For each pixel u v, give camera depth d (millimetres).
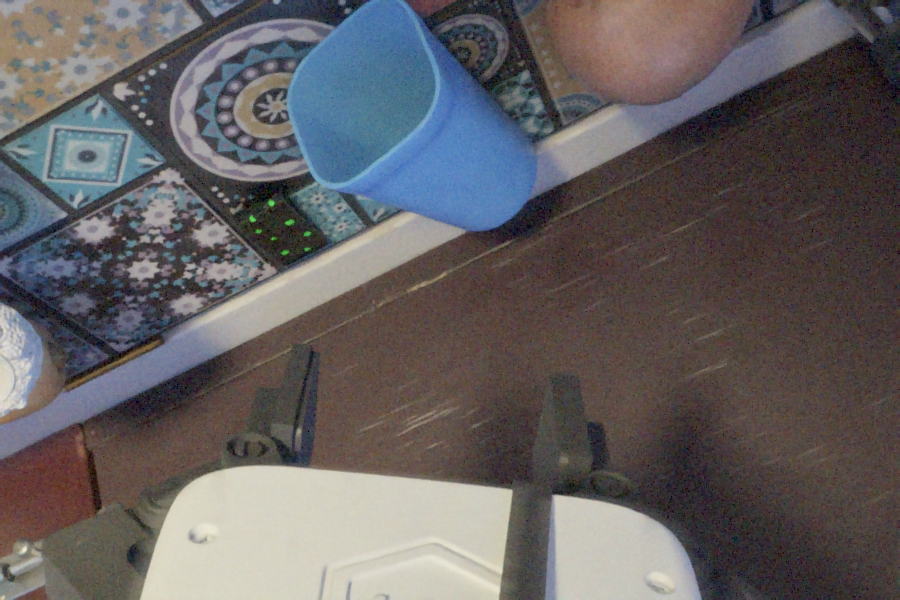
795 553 438
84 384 579
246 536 195
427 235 552
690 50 380
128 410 597
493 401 512
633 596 192
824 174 491
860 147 489
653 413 480
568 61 401
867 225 475
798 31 502
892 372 449
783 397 462
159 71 417
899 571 422
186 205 484
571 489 249
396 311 550
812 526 439
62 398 584
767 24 500
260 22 410
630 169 532
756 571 441
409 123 475
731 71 512
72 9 384
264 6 405
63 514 584
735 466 459
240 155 466
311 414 273
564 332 511
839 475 442
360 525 200
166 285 527
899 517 428
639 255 510
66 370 564
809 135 500
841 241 477
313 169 417
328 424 542
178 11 396
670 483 466
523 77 475
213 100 436
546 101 494
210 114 442
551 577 193
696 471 464
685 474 465
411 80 455
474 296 536
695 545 233
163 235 496
